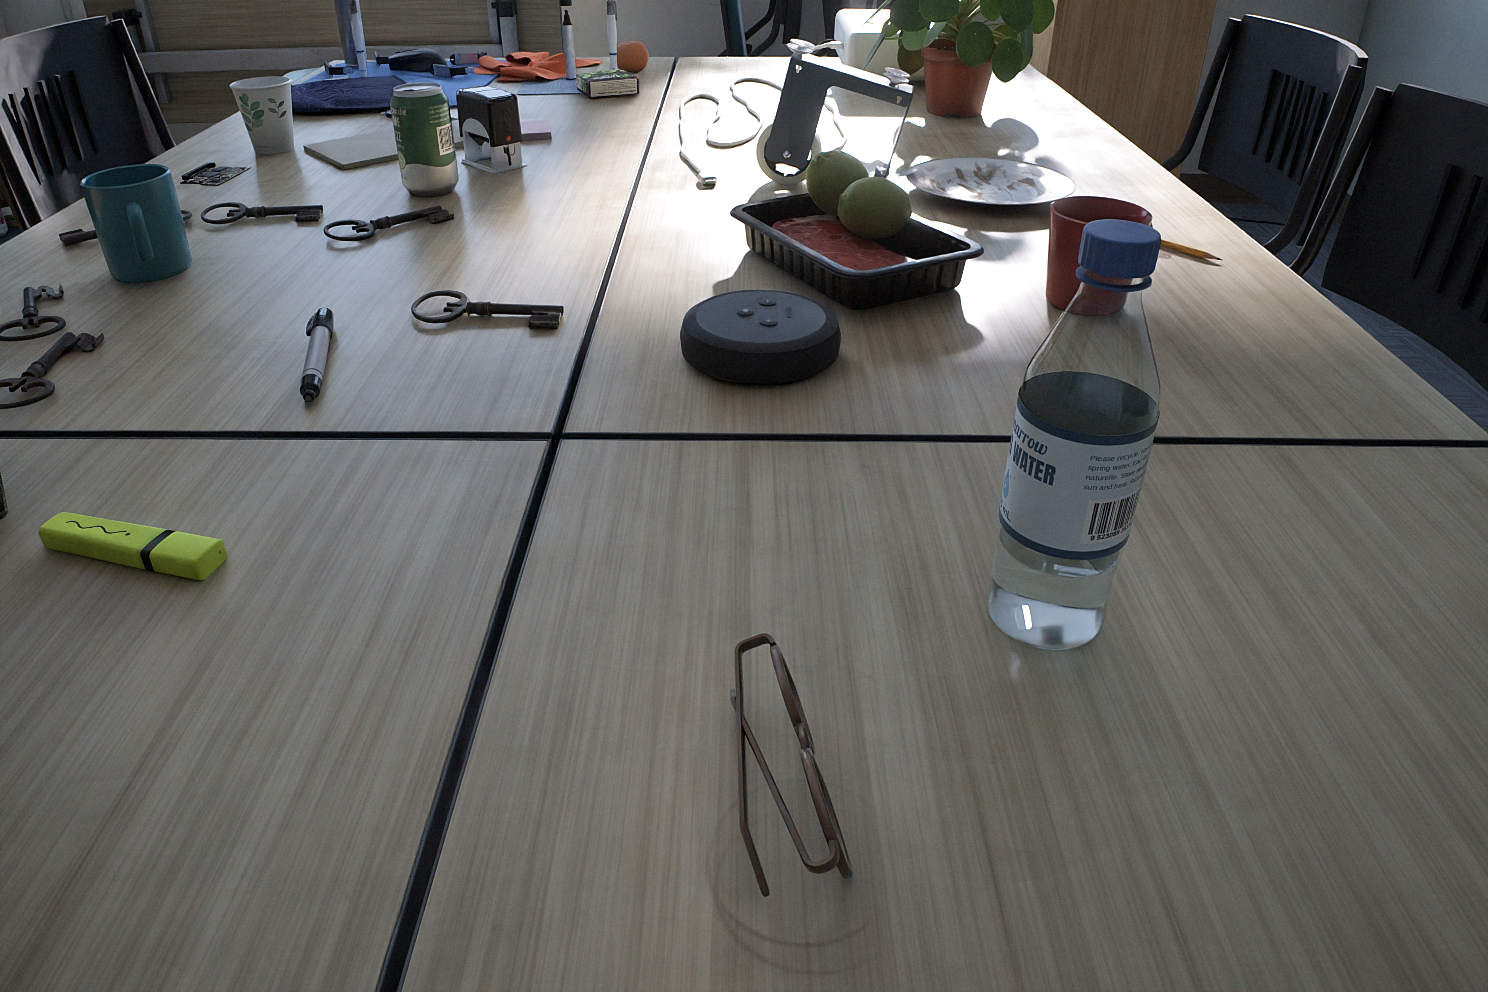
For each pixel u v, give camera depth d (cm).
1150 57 279.0
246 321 89.7
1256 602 56.6
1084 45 277.7
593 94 165.4
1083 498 47.6
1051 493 48.1
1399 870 41.5
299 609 56.0
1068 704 50.0
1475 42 281.1
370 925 39.6
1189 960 38.3
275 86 133.6
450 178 120.3
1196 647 53.5
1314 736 48.0
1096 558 49.5
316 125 152.6
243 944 38.7
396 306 92.3
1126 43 277.1
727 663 52.6
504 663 52.5
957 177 126.2
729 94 169.2
